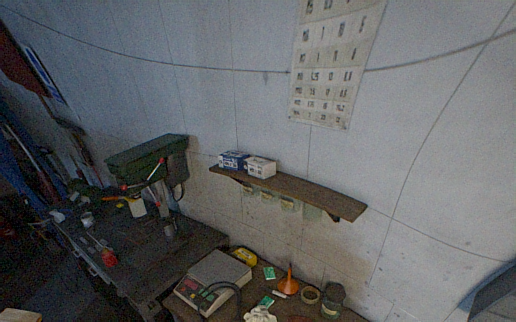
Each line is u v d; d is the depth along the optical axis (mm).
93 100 1407
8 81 2122
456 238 640
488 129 511
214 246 1385
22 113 2418
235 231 1377
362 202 781
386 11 518
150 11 853
